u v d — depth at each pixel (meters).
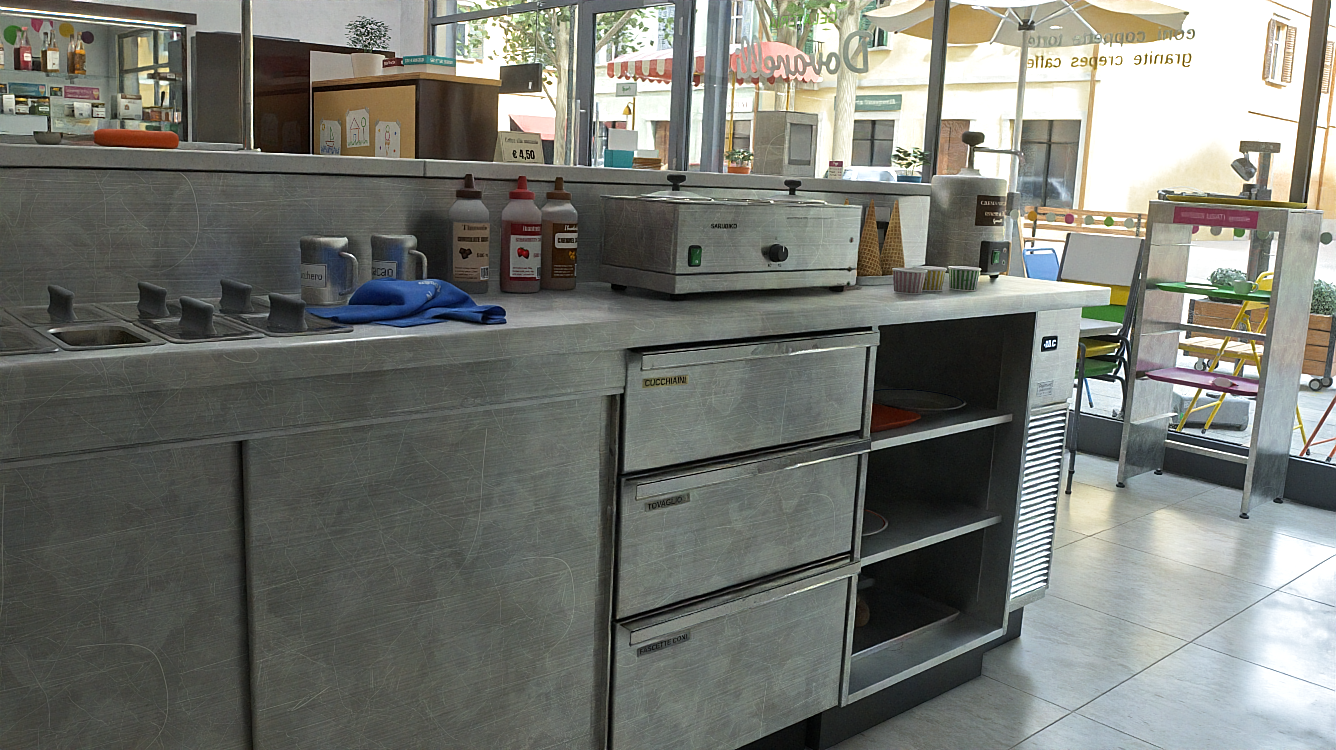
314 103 4.845
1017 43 7.984
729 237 1.873
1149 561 3.354
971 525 2.341
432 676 1.464
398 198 1.780
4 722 1.142
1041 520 2.608
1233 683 2.517
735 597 1.795
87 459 1.160
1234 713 2.367
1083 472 4.401
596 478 1.599
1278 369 3.820
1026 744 2.208
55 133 1.464
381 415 1.348
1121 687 2.481
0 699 1.136
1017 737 2.235
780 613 1.922
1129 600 3.023
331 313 1.432
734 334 1.710
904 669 2.216
